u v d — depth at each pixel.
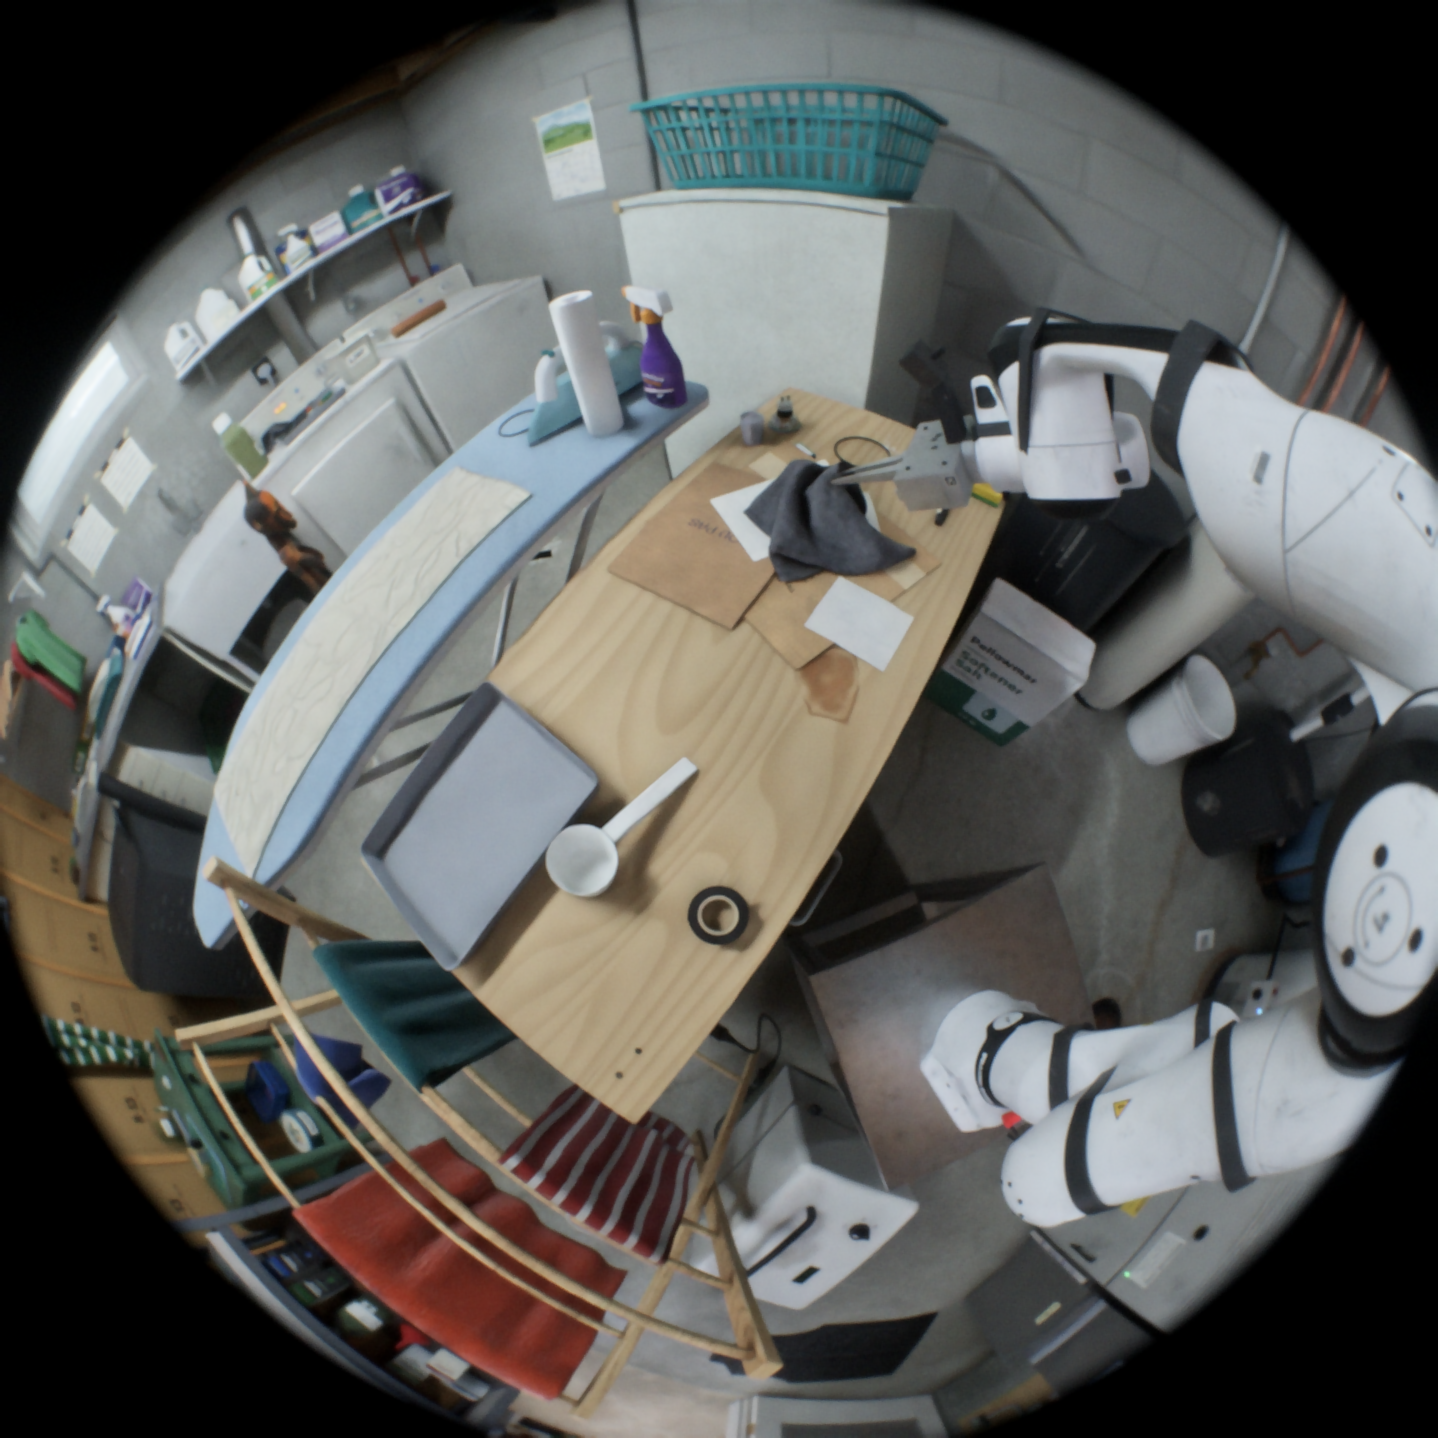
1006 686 1.091
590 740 0.546
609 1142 0.429
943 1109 0.451
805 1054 1.046
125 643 0.718
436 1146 0.414
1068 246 0.429
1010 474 0.369
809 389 0.831
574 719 0.557
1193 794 1.122
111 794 0.515
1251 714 0.980
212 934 0.372
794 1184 0.491
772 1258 0.397
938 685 1.297
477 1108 0.981
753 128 0.325
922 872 1.210
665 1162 0.453
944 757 1.326
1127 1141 0.126
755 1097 1.005
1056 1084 0.268
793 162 0.550
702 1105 1.001
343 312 0.974
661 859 0.491
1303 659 0.662
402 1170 0.320
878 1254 0.728
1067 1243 0.473
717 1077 1.033
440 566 0.566
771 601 0.599
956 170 0.398
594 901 0.477
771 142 0.353
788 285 0.617
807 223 0.472
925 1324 0.498
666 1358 0.482
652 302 0.486
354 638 0.535
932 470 0.408
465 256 1.167
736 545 0.632
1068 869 1.166
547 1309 0.200
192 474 0.785
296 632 0.565
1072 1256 0.404
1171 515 0.647
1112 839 1.180
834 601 0.592
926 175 0.451
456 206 0.858
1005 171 0.331
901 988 0.527
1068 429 0.242
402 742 1.448
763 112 0.399
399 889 0.476
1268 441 0.068
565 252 1.080
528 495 0.604
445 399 1.289
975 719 1.299
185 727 1.160
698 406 0.695
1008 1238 0.665
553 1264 0.300
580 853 0.490
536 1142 0.359
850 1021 0.516
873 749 0.523
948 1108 0.444
